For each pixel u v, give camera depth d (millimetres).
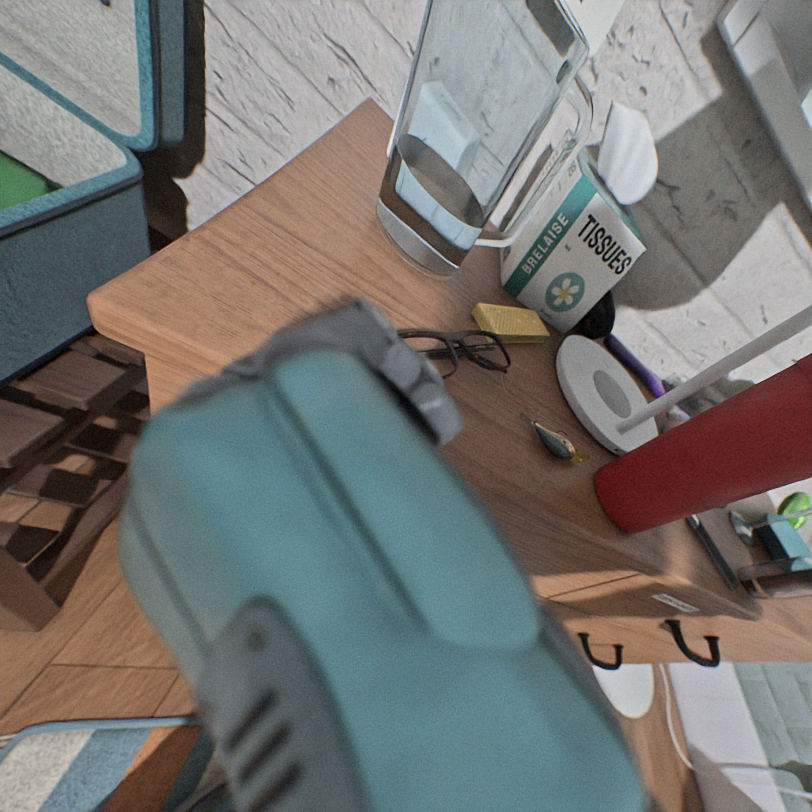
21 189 386
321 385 56
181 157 506
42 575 570
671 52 400
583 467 354
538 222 389
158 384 214
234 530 56
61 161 411
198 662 65
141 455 67
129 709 664
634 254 400
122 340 180
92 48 393
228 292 203
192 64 441
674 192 478
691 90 417
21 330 356
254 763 56
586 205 361
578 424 390
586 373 426
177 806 647
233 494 56
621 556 334
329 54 419
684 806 1304
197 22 419
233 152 492
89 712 643
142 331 174
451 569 52
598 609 507
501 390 326
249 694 55
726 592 414
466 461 254
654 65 404
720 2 378
